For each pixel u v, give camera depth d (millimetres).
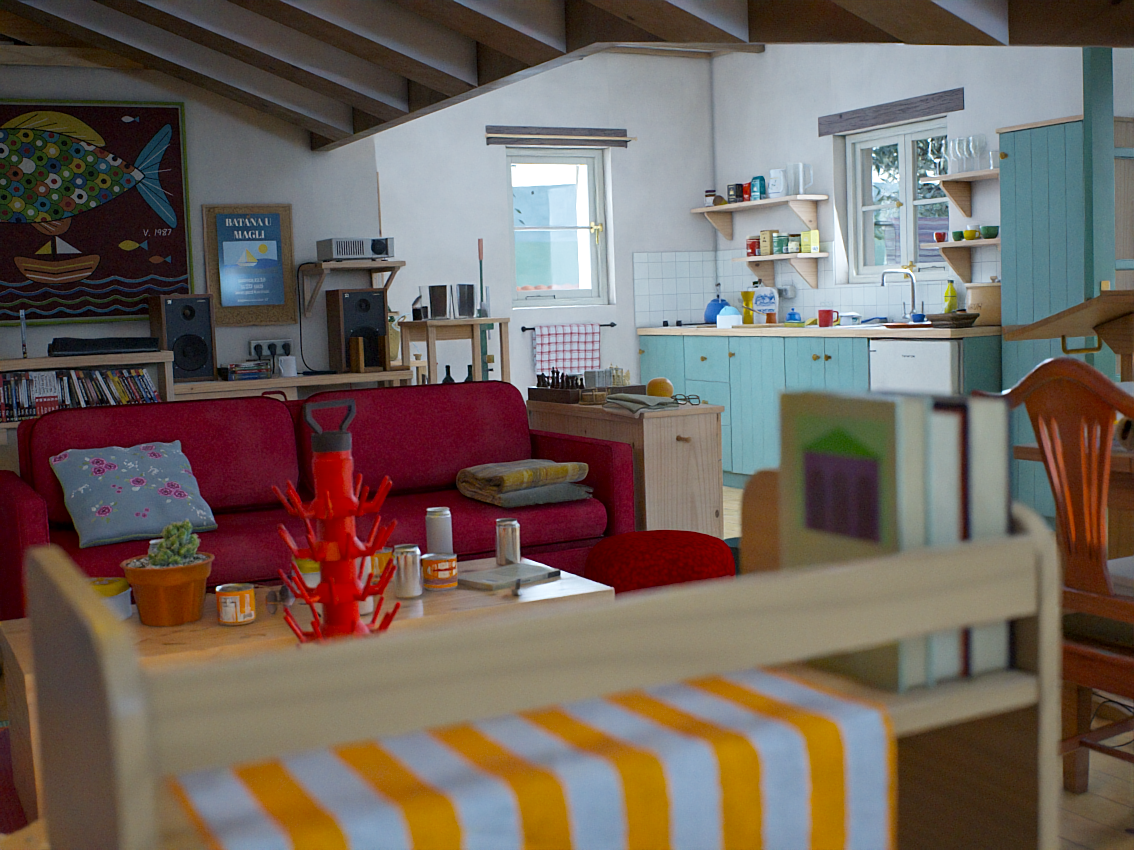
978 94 6557
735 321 7641
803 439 1093
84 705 809
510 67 4480
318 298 6474
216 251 6228
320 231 6457
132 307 6061
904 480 1001
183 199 6133
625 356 8380
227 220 6236
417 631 804
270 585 4108
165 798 849
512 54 4278
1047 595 1033
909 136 7182
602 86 8188
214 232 6218
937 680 1042
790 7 3569
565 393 5170
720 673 901
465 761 898
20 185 5808
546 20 4095
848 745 947
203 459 4486
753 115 8184
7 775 3249
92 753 796
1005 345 6078
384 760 906
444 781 861
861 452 1031
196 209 6181
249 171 6282
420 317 6446
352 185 6515
